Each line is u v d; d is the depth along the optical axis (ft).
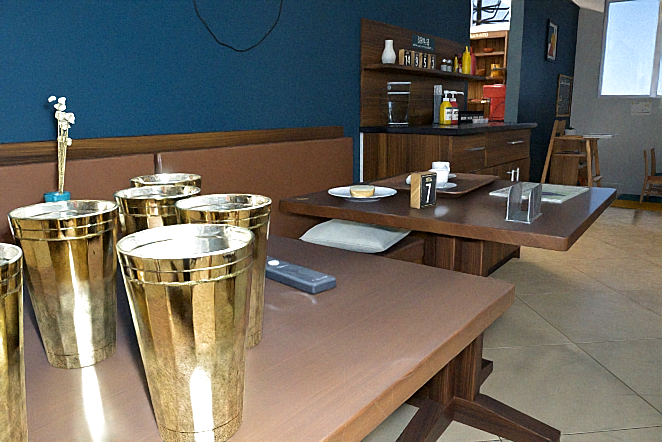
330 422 1.359
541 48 16.183
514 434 5.034
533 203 3.804
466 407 5.301
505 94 16.004
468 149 7.803
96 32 4.662
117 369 1.641
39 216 1.716
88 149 4.577
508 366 6.569
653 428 5.219
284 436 1.301
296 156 6.629
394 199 4.750
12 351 1.090
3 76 4.085
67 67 4.492
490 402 5.274
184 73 5.502
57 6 4.351
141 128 5.170
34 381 1.562
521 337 7.406
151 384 1.232
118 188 4.665
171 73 5.371
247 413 1.401
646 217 15.573
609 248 12.106
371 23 8.148
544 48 16.459
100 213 1.569
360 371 1.627
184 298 1.120
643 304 8.597
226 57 5.941
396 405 1.580
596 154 17.156
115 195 1.882
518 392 5.956
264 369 1.642
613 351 6.932
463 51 11.159
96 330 1.648
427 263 5.282
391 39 8.694
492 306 2.193
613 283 9.660
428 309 2.130
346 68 7.867
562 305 8.601
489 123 10.014
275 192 6.386
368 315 2.073
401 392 1.596
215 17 5.737
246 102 6.287
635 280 9.815
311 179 6.938
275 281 2.491
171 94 5.405
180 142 5.376
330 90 7.614
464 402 5.304
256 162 6.058
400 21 8.984
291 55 6.831
